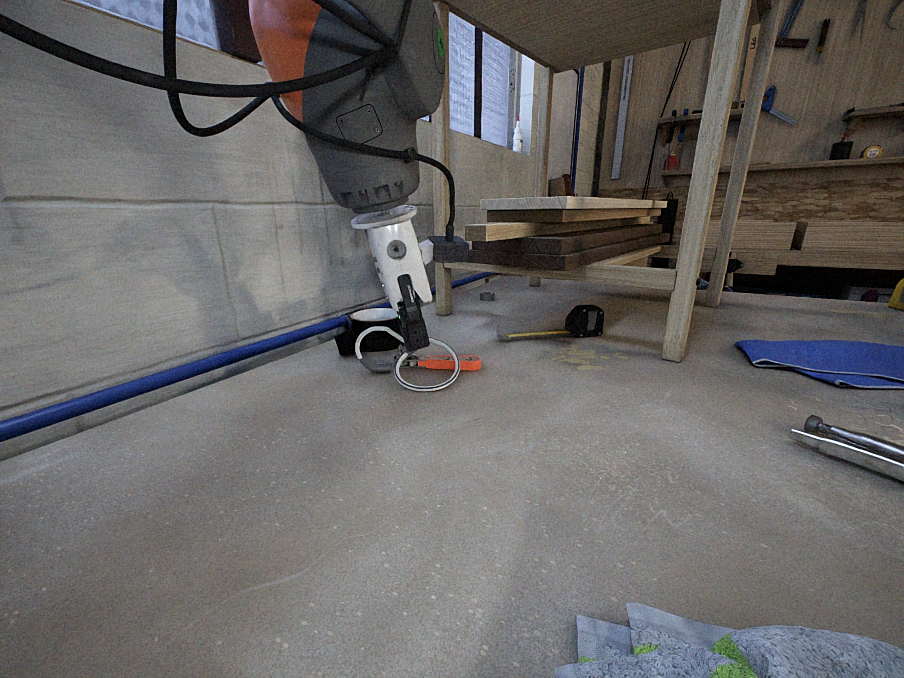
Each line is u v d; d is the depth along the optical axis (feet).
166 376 1.804
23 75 1.374
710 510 0.898
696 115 7.502
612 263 2.028
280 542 0.826
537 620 0.662
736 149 2.441
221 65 1.915
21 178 1.404
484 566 0.763
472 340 2.099
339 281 2.790
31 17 1.371
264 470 1.058
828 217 7.414
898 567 0.753
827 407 1.351
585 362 1.768
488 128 5.073
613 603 0.689
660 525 0.857
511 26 2.353
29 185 1.423
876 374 1.534
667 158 7.898
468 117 4.598
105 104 1.569
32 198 1.434
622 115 8.562
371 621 0.664
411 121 1.217
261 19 1.047
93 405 1.584
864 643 0.520
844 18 6.662
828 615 0.666
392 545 0.814
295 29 1.005
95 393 1.606
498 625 0.655
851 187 7.156
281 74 1.098
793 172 7.487
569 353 1.882
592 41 2.580
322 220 2.580
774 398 1.419
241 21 2.136
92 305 1.624
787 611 0.673
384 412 1.355
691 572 0.746
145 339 1.806
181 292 1.908
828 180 7.301
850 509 0.897
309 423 1.291
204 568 0.768
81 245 1.568
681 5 2.144
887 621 0.656
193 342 1.990
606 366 1.727
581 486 0.980
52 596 0.718
